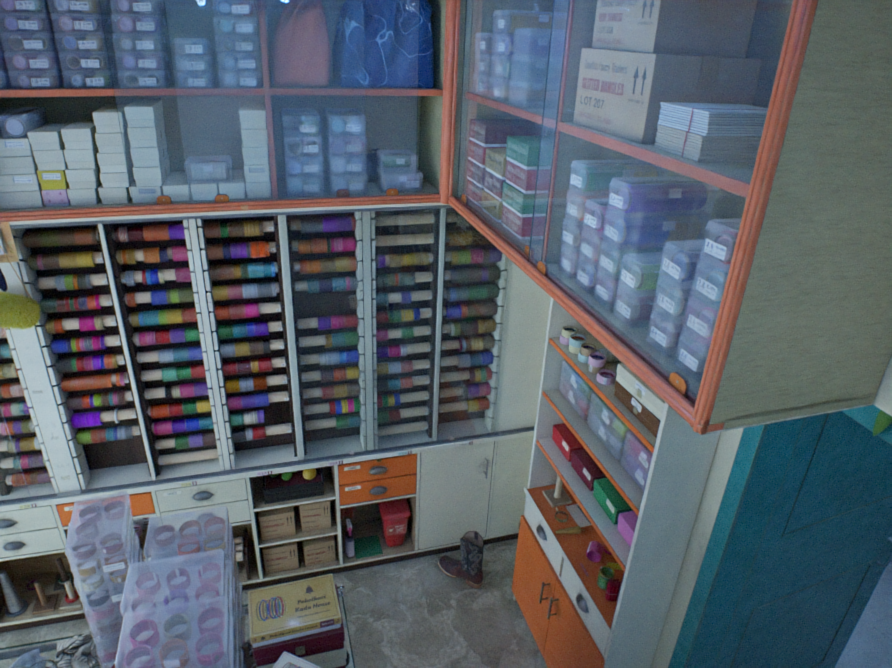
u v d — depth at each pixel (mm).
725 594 2190
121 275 2560
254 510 3205
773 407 1143
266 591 1664
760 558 2219
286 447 3243
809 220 972
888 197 1000
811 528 2262
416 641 3213
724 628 2294
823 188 952
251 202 2340
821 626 2716
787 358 1096
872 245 1036
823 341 1104
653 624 2433
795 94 865
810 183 941
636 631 2420
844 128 915
